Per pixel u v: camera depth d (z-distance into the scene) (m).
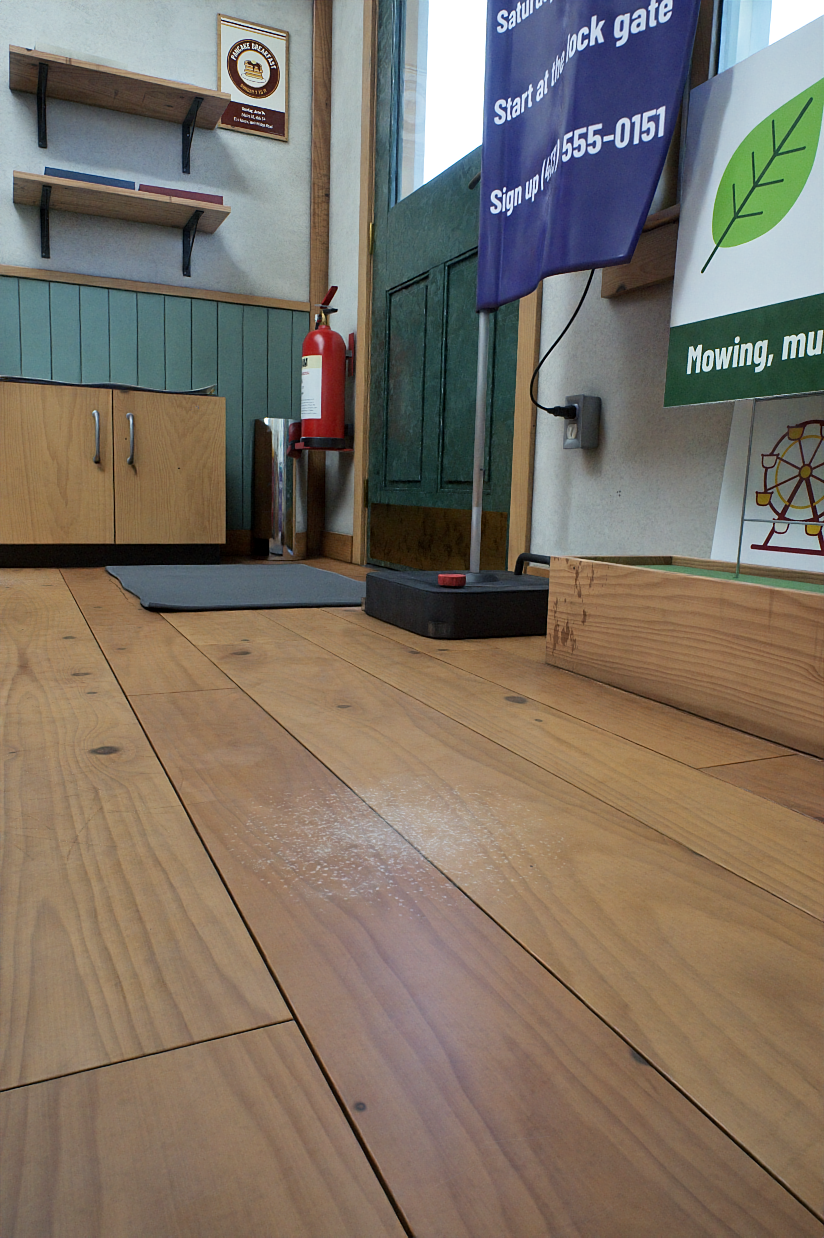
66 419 2.408
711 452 1.425
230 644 1.383
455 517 2.258
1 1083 0.367
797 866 0.607
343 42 2.874
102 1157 0.328
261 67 2.892
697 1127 0.353
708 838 0.653
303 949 0.480
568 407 1.677
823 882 0.583
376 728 0.924
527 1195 0.316
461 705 1.034
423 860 0.599
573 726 0.956
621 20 1.232
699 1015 0.429
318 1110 0.356
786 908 0.544
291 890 0.549
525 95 1.475
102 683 1.092
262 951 0.477
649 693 1.093
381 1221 0.303
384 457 2.690
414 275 2.442
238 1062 0.384
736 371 1.173
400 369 2.559
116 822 0.650
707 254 1.220
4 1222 0.298
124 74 2.496
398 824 0.662
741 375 1.165
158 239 2.837
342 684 1.126
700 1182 0.325
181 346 2.904
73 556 2.520
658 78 1.203
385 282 2.627
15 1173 0.319
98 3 2.670
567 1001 0.438
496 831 0.654
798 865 0.609
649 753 0.864
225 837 0.628
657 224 1.487
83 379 2.789
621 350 1.626
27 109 2.628
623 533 1.637
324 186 3.029
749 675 0.942
